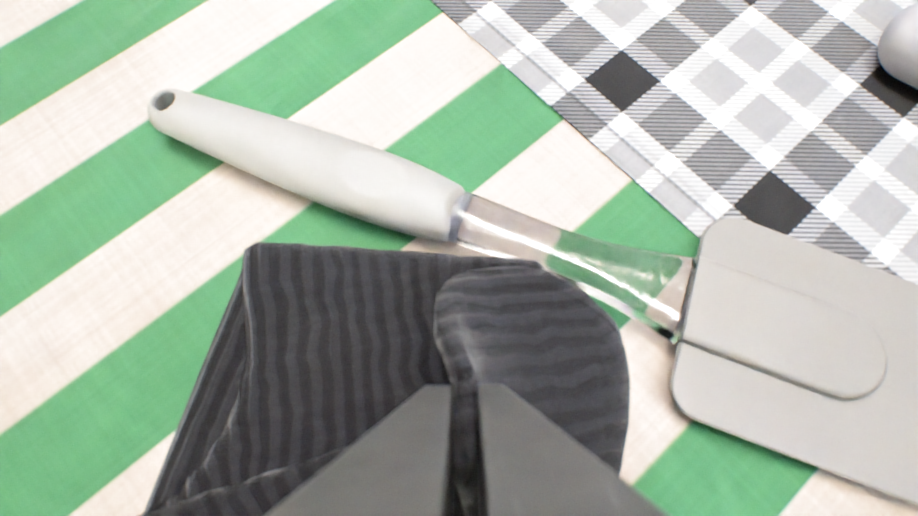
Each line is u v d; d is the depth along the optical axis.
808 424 0.162
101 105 0.208
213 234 0.190
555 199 0.195
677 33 0.220
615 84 0.212
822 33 0.221
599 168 0.200
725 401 0.164
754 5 0.226
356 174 0.179
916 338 0.172
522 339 0.147
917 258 0.187
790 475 0.164
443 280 0.166
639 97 0.210
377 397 0.161
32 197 0.195
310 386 0.162
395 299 0.165
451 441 0.108
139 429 0.168
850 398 0.162
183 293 0.183
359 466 0.075
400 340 0.164
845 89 0.211
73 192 0.195
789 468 0.165
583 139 0.204
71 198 0.195
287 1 0.226
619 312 0.181
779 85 0.212
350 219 0.192
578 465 0.075
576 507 0.063
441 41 0.219
